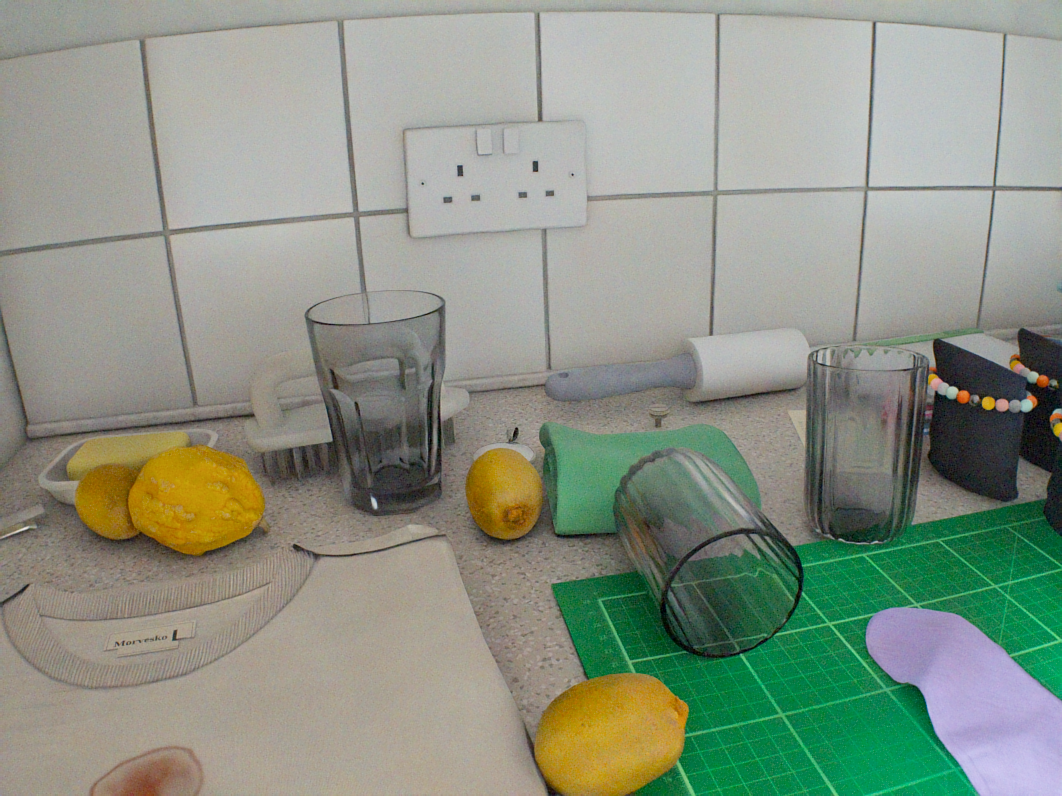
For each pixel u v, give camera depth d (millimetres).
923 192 711
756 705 317
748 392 647
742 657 346
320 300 643
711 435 513
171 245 604
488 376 694
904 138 688
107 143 567
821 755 288
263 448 523
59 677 331
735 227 689
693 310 708
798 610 376
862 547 426
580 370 622
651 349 714
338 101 592
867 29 647
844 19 641
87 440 564
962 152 704
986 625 352
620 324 700
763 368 634
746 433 587
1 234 572
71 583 421
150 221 594
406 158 609
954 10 665
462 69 601
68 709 309
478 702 293
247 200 604
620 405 650
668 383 633
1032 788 255
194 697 318
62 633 370
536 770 266
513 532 443
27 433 625
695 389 638
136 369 632
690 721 311
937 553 414
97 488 449
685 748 297
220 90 571
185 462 425
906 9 657
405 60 591
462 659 317
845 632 358
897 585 390
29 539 468
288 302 638
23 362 610
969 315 768
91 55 542
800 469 527
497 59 603
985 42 670
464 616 345
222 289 624
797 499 488
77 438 626
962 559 407
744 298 714
